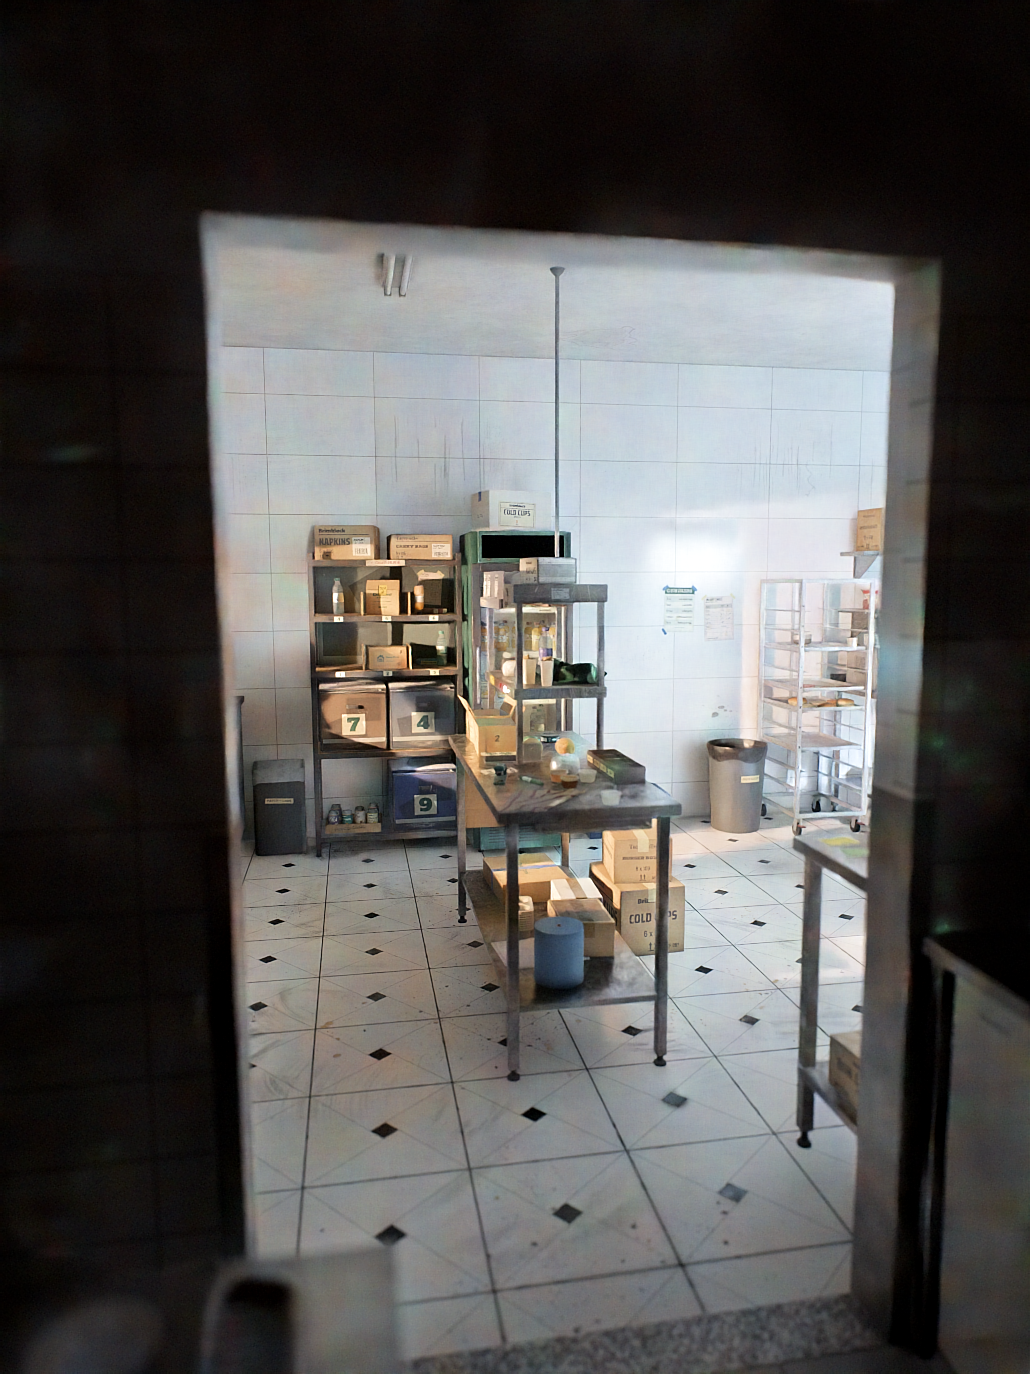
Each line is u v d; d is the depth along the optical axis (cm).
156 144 145.0
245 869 521.8
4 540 147.6
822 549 626.1
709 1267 217.9
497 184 154.8
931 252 169.6
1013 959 173.9
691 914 448.3
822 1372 188.9
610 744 615.3
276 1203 241.0
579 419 587.0
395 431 567.9
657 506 602.5
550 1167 255.3
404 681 575.8
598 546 598.6
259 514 559.4
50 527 148.6
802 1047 260.6
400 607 554.5
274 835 546.5
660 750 622.0
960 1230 180.8
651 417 595.1
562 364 581.2
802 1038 260.5
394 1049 320.1
